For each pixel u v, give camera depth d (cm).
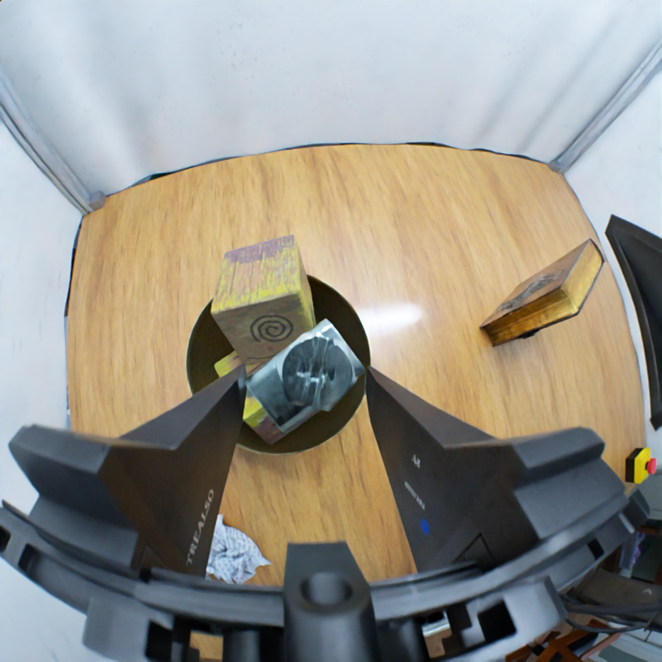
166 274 41.1
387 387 9.4
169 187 45.2
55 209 33.4
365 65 33.6
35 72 11.0
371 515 35.8
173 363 38.1
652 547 74.4
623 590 11.6
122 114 29.5
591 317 48.4
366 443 38.3
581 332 47.0
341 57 31.6
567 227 54.0
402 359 41.7
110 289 39.5
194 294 40.8
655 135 24.9
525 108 42.0
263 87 34.3
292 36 26.2
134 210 43.4
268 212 45.4
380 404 9.6
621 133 34.6
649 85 17.6
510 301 40.4
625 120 31.1
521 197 53.8
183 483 5.5
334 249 44.8
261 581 31.4
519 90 37.4
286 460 36.7
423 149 53.4
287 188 47.0
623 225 7.1
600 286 51.2
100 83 21.7
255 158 48.3
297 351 8.2
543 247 50.8
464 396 41.3
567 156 54.1
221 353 32.4
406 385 40.8
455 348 42.9
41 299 31.0
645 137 28.3
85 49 14.3
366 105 42.2
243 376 10.4
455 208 49.9
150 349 38.1
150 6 13.4
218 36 22.9
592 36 16.5
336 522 35.1
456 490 5.5
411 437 7.5
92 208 41.8
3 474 15.7
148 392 36.6
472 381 42.0
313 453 37.3
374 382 10.2
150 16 15.0
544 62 28.5
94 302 38.6
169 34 19.5
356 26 25.9
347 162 49.9
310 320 21.3
